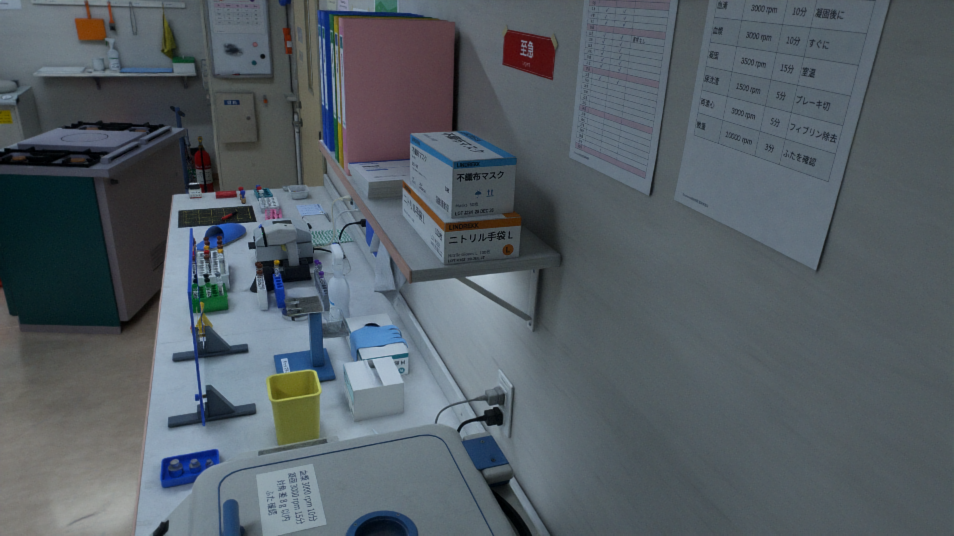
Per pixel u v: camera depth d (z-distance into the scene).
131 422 2.911
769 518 0.689
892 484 0.552
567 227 1.034
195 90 6.002
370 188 1.254
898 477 0.546
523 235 1.121
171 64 5.858
